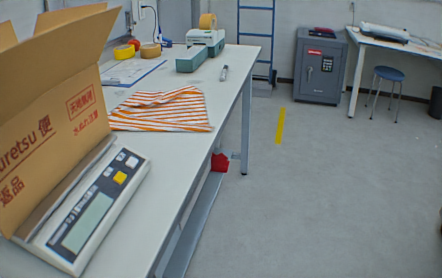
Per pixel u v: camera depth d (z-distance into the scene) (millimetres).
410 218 1425
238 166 1914
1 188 320
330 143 2135
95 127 550
